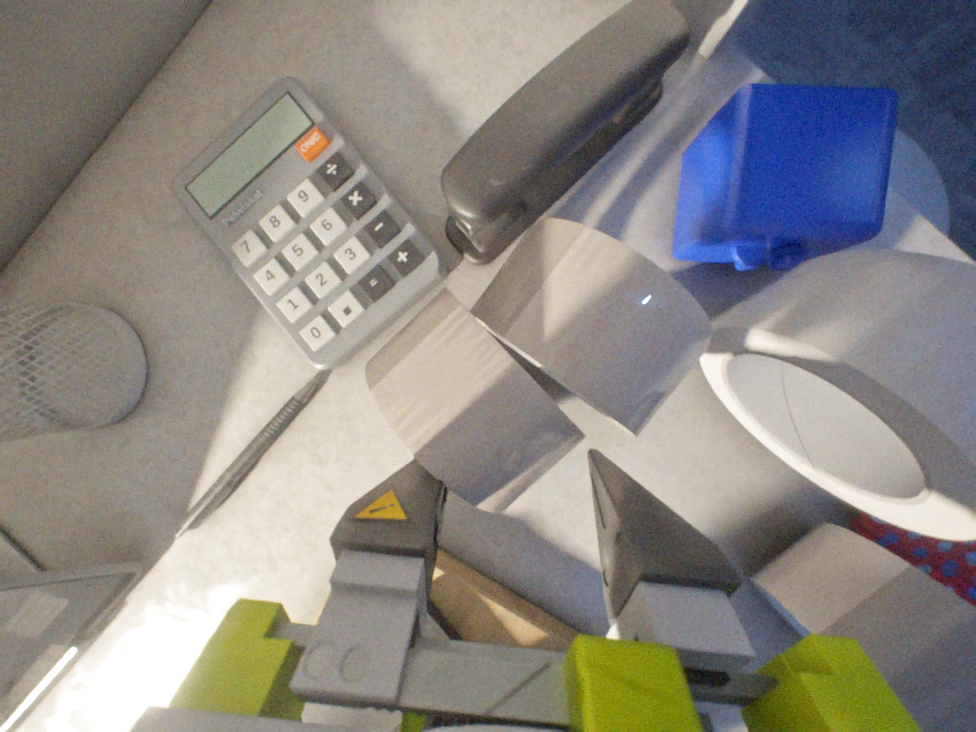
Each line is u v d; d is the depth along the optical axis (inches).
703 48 7.42
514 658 3.47
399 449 8.33
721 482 7.91
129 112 8.40
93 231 8.57
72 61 7.26
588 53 5.71
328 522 8.51
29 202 8.30
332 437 8.42
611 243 4.36
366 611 3.25
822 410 6.87
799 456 6.67
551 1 7.71
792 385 7.14
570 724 2.76
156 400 8.65
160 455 8.71
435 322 4.93
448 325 4.76
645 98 7.24
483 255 7.72
